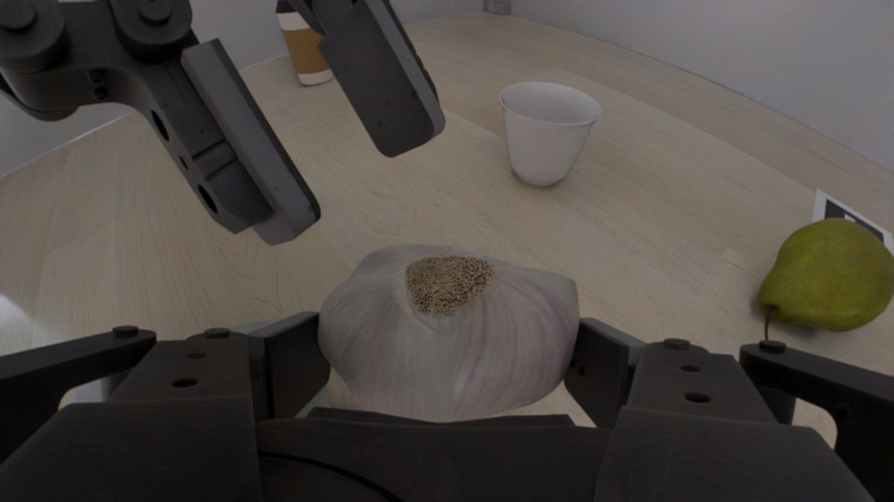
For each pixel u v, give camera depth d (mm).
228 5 415
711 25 419
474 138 306
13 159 320
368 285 89
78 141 362
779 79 382
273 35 485
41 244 225
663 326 176
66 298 187
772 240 220
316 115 346
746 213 241
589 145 301
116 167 303
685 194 255
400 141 91
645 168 279
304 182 60
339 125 328
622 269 204
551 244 218
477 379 76
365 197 251
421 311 83
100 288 193
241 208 56
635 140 311
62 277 200
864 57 284
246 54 476
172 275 202
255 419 63
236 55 467
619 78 430
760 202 251
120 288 194
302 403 83
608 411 70
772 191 263
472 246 217
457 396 80
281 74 448
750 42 389
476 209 241
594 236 223
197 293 193
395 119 87
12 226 244
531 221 232
